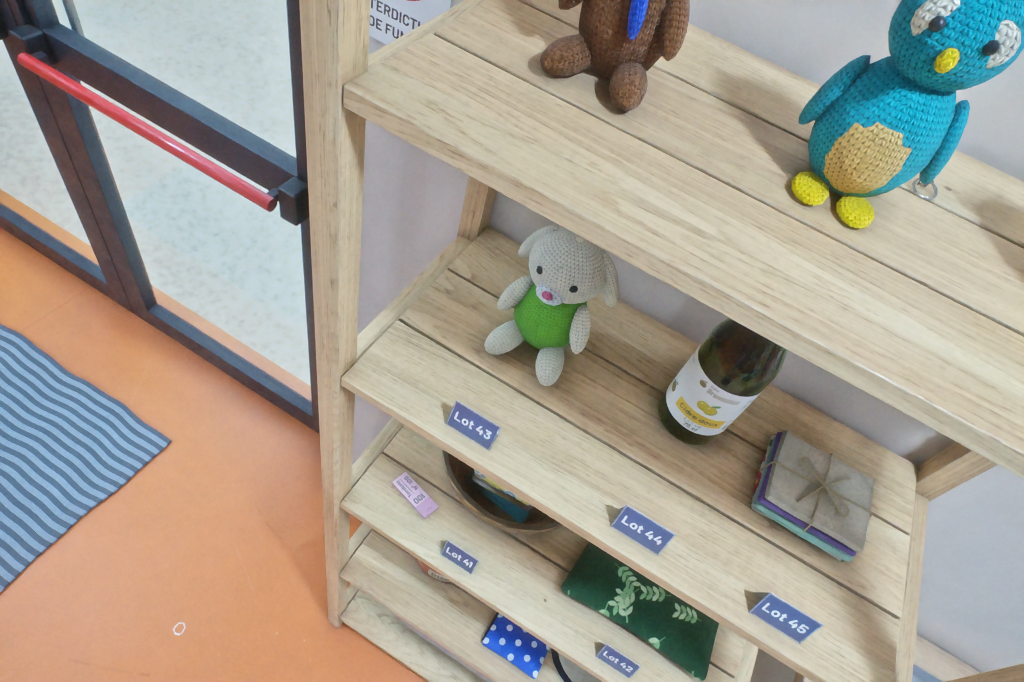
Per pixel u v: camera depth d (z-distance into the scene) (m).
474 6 0.598
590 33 0.498
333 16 0.411
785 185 0.492
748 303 0.400
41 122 1.611
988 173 0.577
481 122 0.457
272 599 1.732
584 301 0.725
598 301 0.909
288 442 2.015
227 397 2.063
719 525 0.732
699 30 0.630
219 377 2.100
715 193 0.466
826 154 0.468
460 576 1.009
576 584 0.990
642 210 0.435
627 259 0.424
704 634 0.976
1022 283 0.480
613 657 0.963
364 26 0.437
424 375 0.770
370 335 0.811
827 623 0.688
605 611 0.986
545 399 0.787
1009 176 0.583
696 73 0.574
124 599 1.658
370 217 1.101
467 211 0.918
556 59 0.494
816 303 0.414
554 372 0.779
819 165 0.480
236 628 1.672
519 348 0.827
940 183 0.547
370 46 0.866
